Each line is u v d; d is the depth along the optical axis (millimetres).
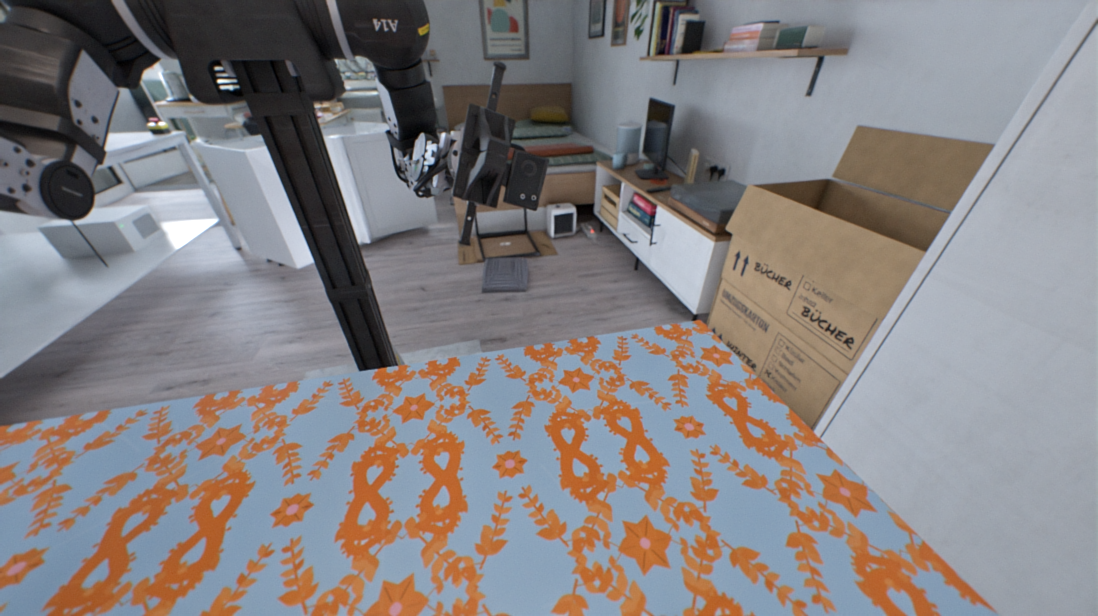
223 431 403
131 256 2120
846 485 343
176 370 1663
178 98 3380
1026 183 513
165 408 431
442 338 1831
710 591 276
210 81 422
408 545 305
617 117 3221
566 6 3890
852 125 1327
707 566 289
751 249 1366
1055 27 870
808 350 1184
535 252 2549
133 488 350
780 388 1319
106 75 403
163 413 425
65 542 312
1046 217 500
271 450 382
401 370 479
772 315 1310
